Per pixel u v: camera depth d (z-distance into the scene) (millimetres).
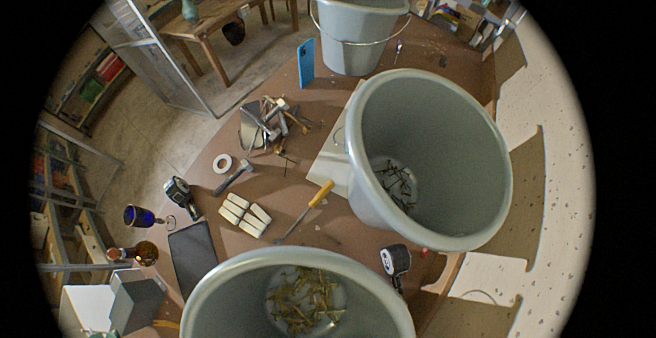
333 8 329
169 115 1653
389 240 437
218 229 453
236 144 510
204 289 168
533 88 251
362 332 275
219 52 1881
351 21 347
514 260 199
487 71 539
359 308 310
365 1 414
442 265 371
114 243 1325
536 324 103
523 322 124
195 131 1575
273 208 463
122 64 1622
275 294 388
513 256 205
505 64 418
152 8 1397
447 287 320
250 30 1984
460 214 266
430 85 247
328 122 518
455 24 711
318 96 543
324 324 391
